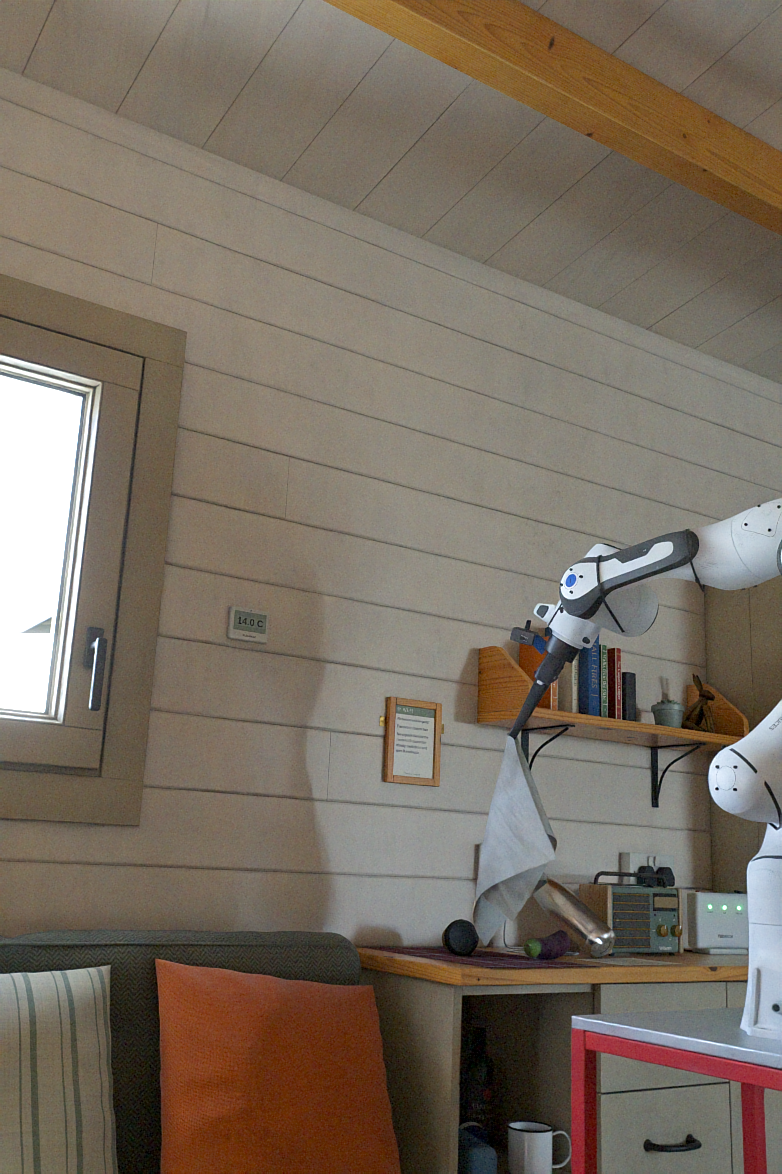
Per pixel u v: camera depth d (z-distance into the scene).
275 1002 1.757
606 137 2.191
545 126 2.349
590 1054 1.568
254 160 2.417
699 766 2.874
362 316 2.538
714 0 2.066
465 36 1.954
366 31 2.106
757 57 2.194
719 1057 1.393
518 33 2.032
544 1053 2.126
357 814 2.291
